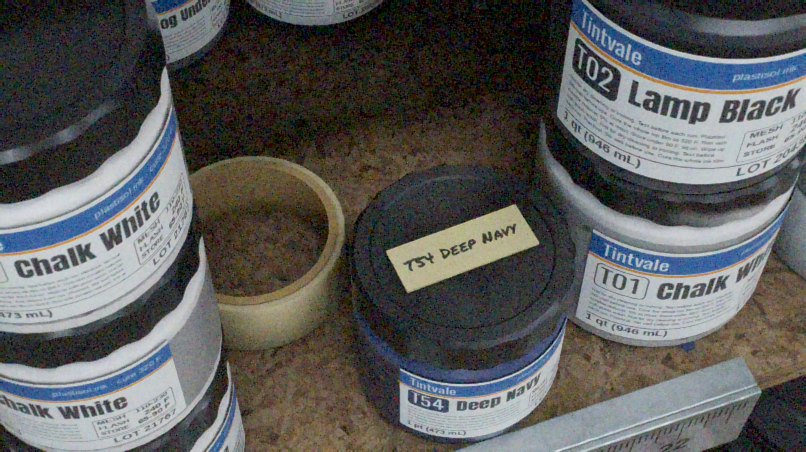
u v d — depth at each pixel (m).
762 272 0.632
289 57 0.718
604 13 0.457
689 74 0.453
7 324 0.397
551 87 0.523
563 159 0.540
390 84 0.706
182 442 0.488
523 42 0.725
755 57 0.445
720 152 0.485
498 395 0.540
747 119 0.471
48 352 0.410
